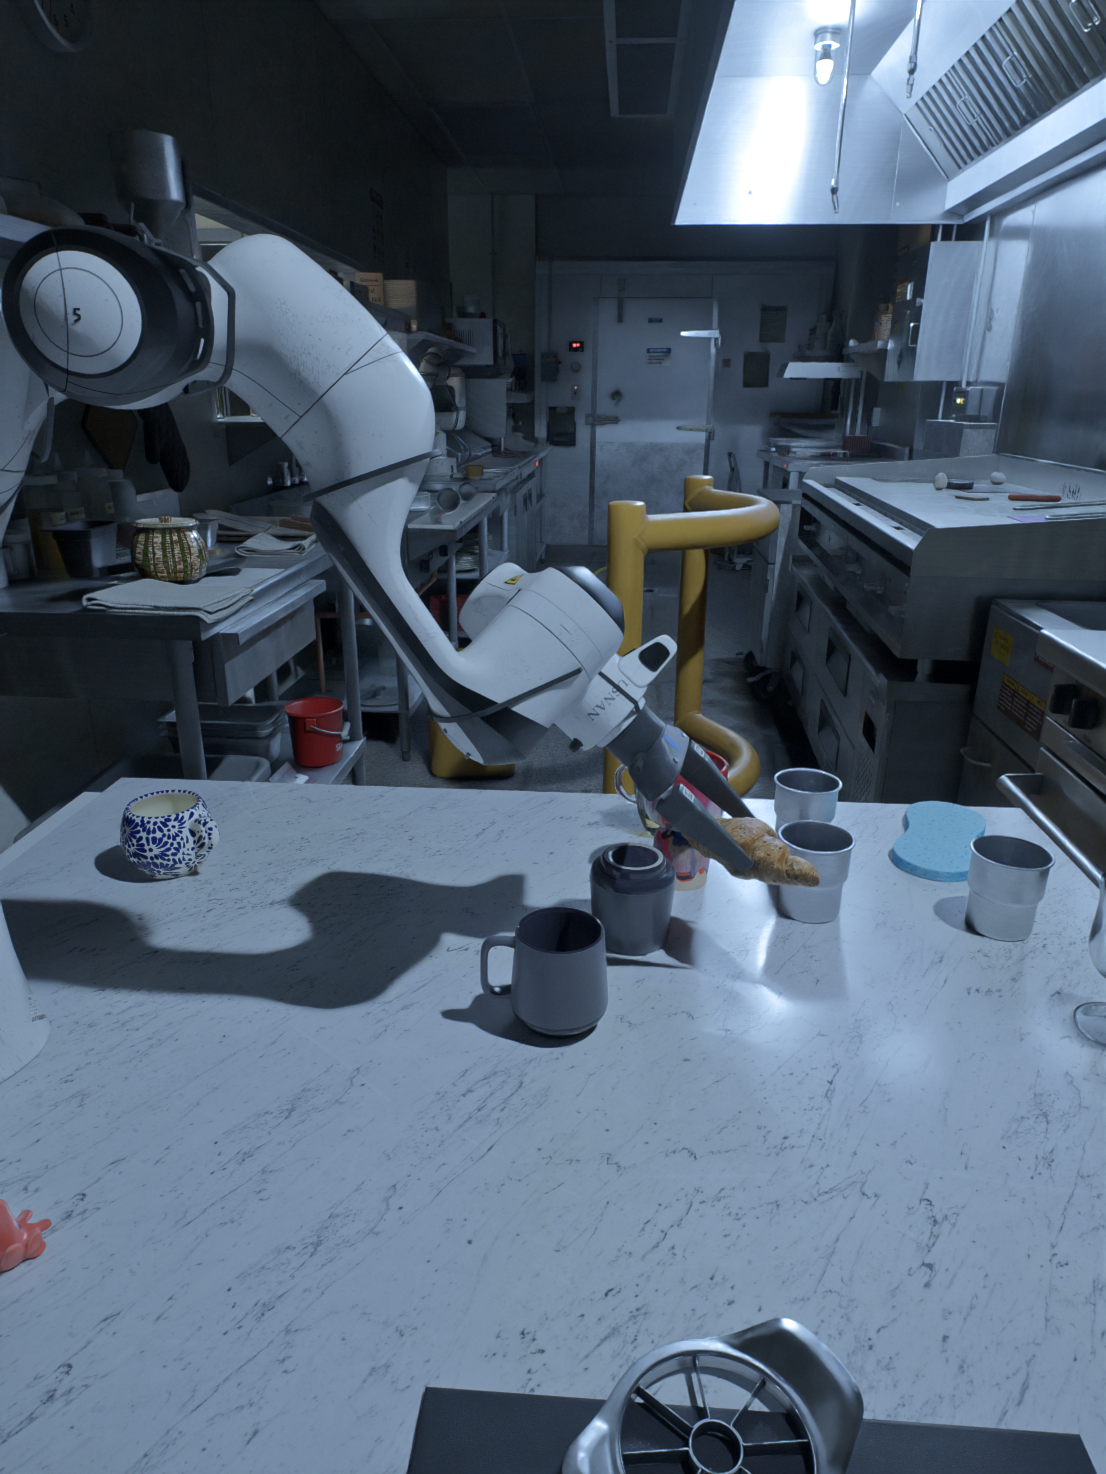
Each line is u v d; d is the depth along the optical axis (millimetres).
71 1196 672
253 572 2054
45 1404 534
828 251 7680
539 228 7781
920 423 5328
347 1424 525
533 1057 817
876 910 1056
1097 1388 548
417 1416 530
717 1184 687
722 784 942
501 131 5752
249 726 2640
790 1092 779
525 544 5685
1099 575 2029
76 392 586
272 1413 531
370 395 658
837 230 7623
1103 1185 689
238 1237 641
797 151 4487
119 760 2410
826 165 4498
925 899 1080
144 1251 630
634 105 4329
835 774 2782
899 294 5026
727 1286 609
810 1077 796
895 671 2343
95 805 1305
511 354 8041
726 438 8146
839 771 2725
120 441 2409
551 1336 575
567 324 7926
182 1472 501
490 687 740
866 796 2373
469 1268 620
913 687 2153
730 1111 757
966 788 2132
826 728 3041
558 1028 819
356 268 4622
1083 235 3472
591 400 8120
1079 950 983
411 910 1047
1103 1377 554
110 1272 614
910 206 4531
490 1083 786
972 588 2075
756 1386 533
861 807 1320
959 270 4551
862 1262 626
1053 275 3708
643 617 5799
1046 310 3760
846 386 7179
